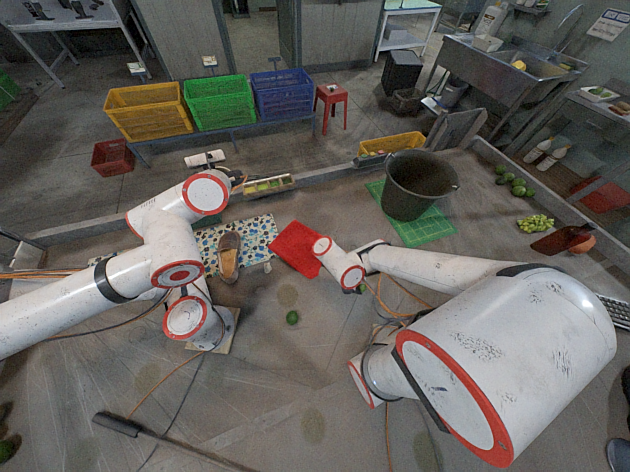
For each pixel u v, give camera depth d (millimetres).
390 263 494
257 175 2190
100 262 325
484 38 2113
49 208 1906
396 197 928
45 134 2503
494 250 973
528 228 1028
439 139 1206
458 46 2178
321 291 845
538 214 1102
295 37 3168
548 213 1108
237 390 663
